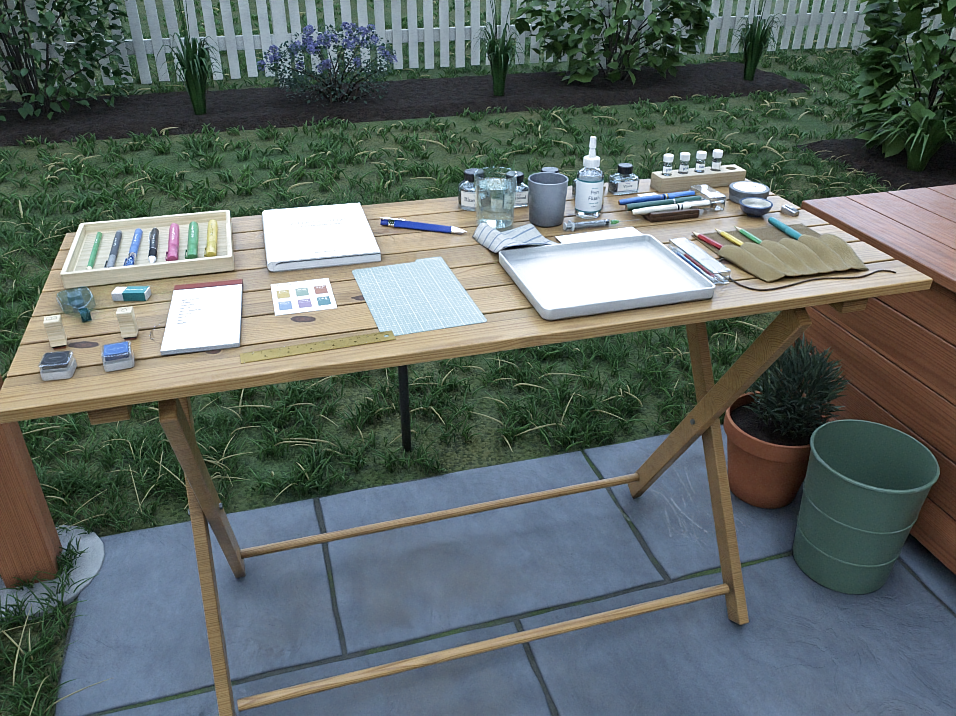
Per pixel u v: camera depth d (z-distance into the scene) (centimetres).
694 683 133.3
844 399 170.1
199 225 121.4
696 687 132.7
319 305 99.3
